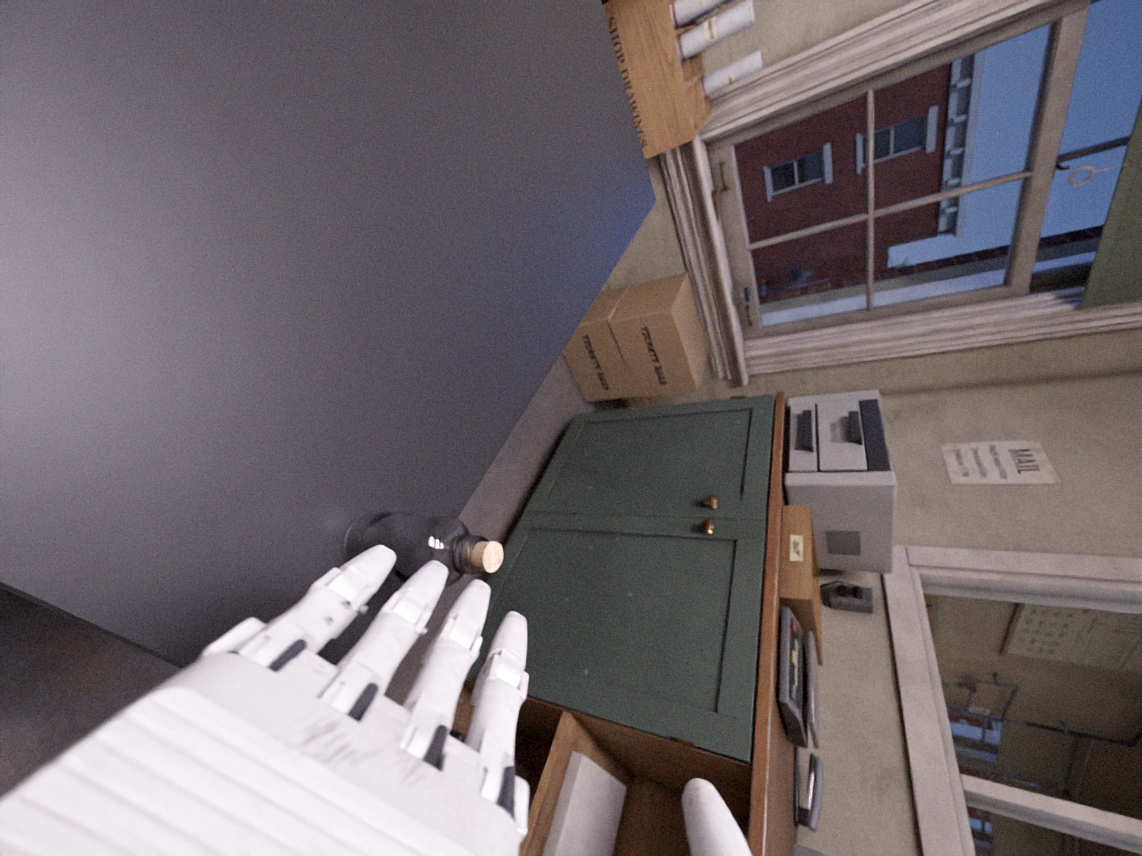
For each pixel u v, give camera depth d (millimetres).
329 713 87
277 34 240
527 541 1320
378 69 295
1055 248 1690
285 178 239
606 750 1039
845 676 1178
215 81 214
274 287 231
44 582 158
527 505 1436
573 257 513
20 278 158
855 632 1246
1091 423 1434
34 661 606
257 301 224
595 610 1051
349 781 72
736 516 1087
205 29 211
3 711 581
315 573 240
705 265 1741
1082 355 1527
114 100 182
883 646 1195
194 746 64
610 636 986
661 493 1255
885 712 1090
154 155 192
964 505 1394
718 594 962
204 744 64
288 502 230
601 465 1456
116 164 181
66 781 52
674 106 1097
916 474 1538
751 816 667
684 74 1131
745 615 897
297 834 62
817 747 900
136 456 181
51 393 163
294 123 245
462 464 340
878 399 1222
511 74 428
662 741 813
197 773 61
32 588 156
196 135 206
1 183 155
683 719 800
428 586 160
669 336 1637
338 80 270
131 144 186
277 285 232
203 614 197
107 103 180
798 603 940
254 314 222
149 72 192
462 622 156
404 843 70
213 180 210
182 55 203
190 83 205
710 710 801
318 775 70
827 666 1211
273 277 231
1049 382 1608
